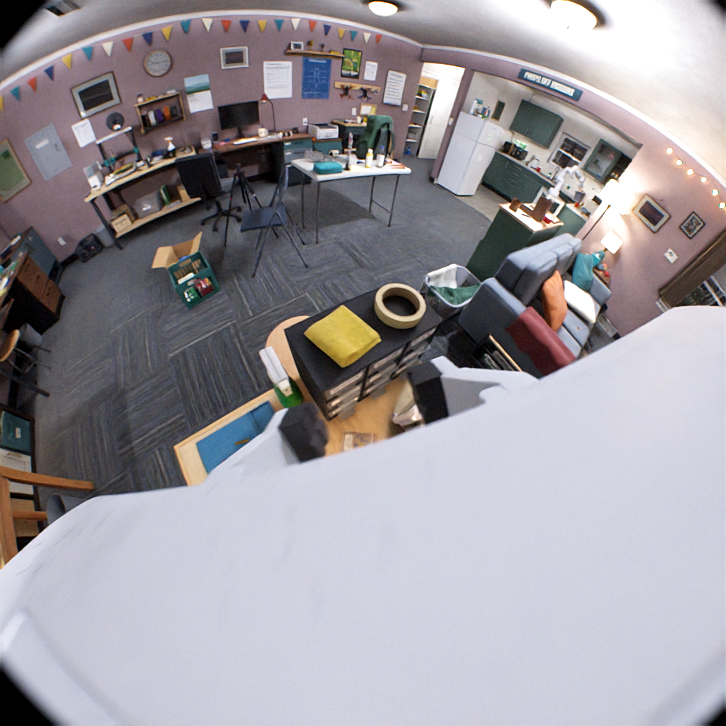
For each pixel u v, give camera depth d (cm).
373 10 89.6
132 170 131.0
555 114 242.4
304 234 222.7
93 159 103.2
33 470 57.6
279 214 159.9
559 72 118.3
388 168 180.9
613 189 149.4
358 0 80.3
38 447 68.2
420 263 227.3
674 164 91.3
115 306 142.3
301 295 180.7
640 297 195.5
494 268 177.7
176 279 153.3
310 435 7.0
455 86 317.5
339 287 191.5
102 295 144.2
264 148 249.4
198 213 224.9
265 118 212.2
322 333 38.6
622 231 181.1
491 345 156.0
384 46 183.9
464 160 302.5
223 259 188.6
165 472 99.9
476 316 155.4
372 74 221.8
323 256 208.6
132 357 126.6
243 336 153.9
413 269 220.1
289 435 6.8
